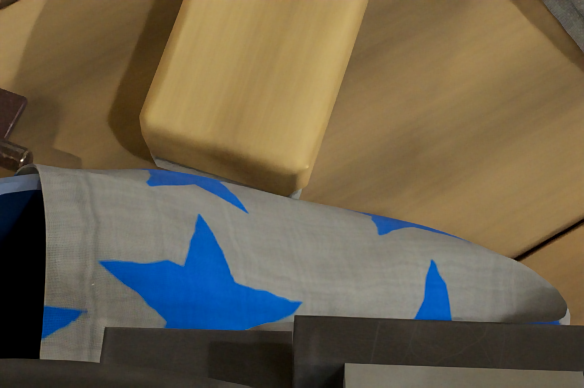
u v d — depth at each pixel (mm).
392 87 477
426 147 470
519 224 460
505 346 149
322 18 445
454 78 477
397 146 470
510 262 408
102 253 357
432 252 403
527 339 150
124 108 476
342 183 466
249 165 435
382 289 390
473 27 483
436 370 146
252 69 440
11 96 466
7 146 456
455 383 145
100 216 362
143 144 472
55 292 352
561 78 476
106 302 353
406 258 399
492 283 404
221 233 376
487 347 149
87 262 356
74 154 472
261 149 432
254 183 446
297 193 456
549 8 483
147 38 484
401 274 394
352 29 448
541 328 152
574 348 149
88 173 374
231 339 157
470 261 404
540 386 145
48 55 483
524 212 462
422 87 476
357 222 413
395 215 462
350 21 448
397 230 411
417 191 465
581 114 472
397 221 423
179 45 444
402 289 392
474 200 463
